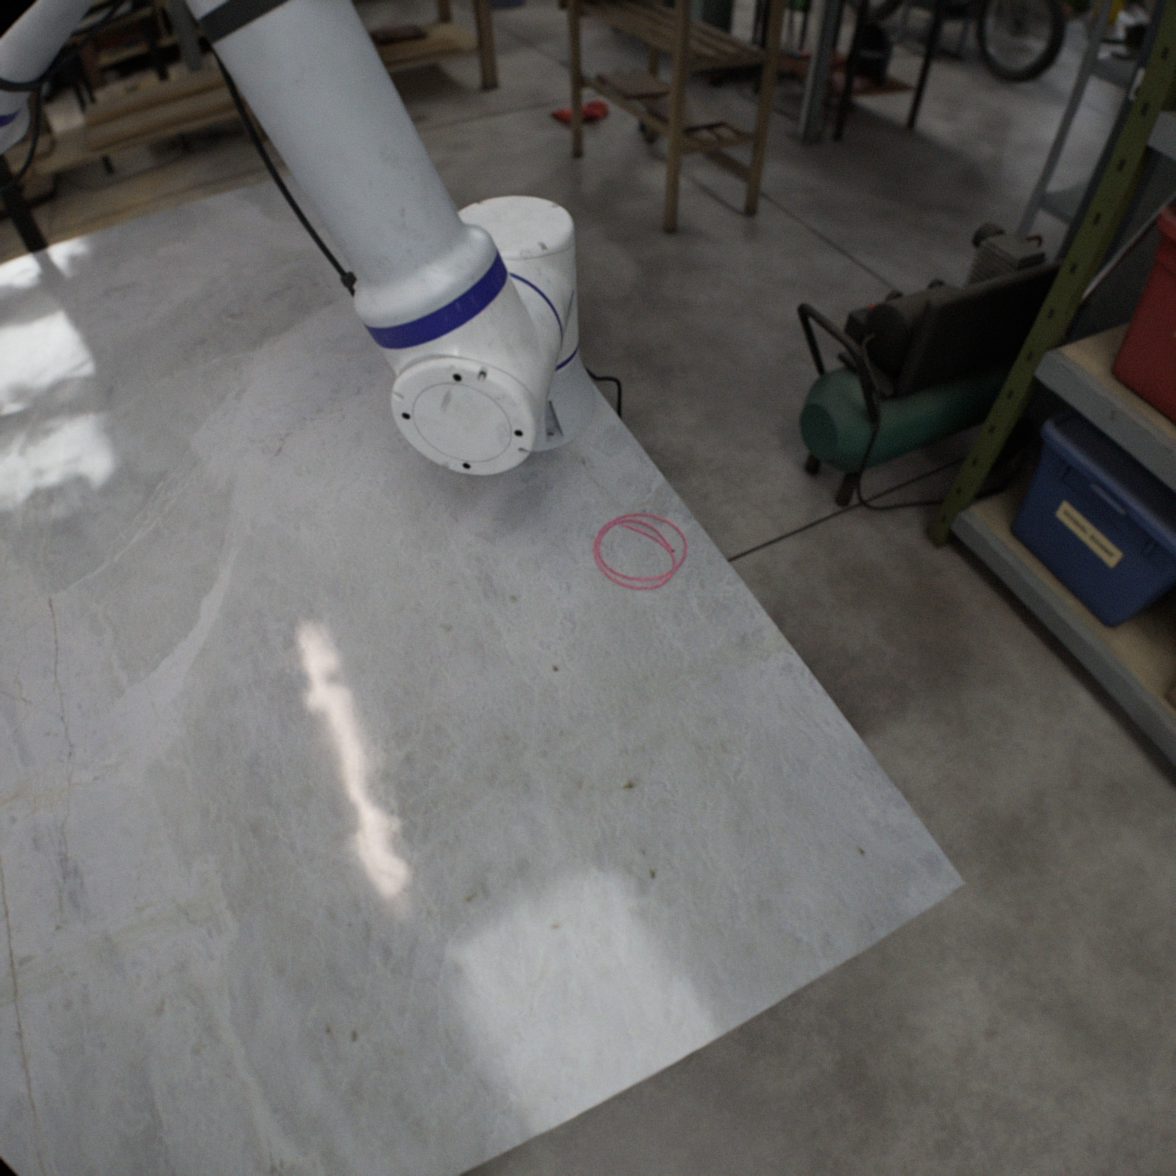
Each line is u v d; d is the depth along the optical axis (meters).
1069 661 1.640
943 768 1.487
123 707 0.769
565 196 2.990
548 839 0.691
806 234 2.808
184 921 0.637
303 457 1.004
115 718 0.761
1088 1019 1.188
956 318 1.454
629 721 0.765
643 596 0.862
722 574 0.882
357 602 0.856
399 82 3.950
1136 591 1.403
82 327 1.221
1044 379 1.365
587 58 4.166
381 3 5.220
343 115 0.533
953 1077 1.146
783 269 2.641
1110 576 1.453
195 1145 0.527
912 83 4.032
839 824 0.699
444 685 0.790
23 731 0.748
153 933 0.629
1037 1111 1.104
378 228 0.603
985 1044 1.175
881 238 2.806
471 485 0.971
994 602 1.741
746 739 0.753
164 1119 0.537
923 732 1.537
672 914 0.650
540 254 0.802
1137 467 1.374
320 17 0.486
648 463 0.996
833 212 2.931
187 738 0.749
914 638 1.679
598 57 4.179
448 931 0.640
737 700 0.780
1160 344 1.169
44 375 1.138
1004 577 1.668
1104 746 1.510
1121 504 1.329
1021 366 1.403
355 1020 0.594
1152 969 1.232
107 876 0.659
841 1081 1.150
